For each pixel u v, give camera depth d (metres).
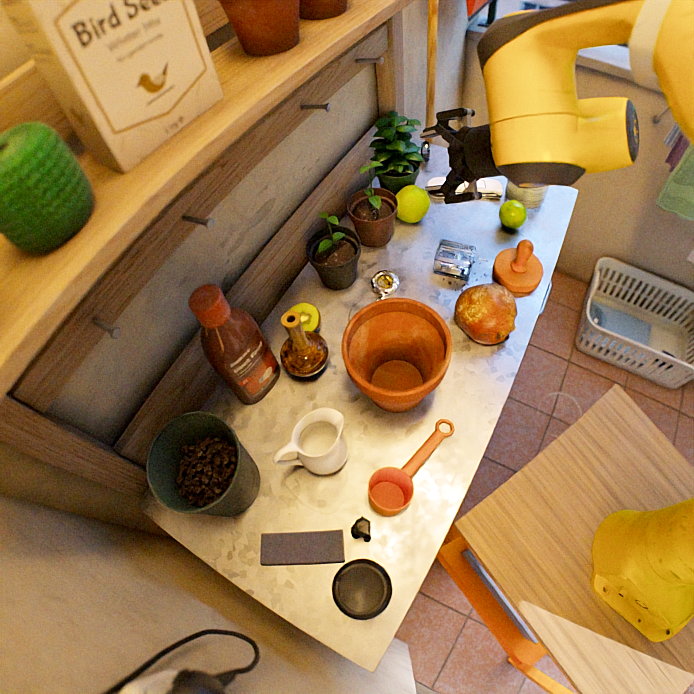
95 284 0.408
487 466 1.382
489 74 0.370
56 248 0.260
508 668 1.059
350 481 0.569
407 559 0.510
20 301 0.239
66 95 0.242
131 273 0.439
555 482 0.660
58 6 0.188
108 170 0.300
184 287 0.576
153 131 0.293
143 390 0.577
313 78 0.574
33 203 0.223
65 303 0.246
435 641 1.128
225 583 0.708
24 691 0.173
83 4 0.199
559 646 0.533
